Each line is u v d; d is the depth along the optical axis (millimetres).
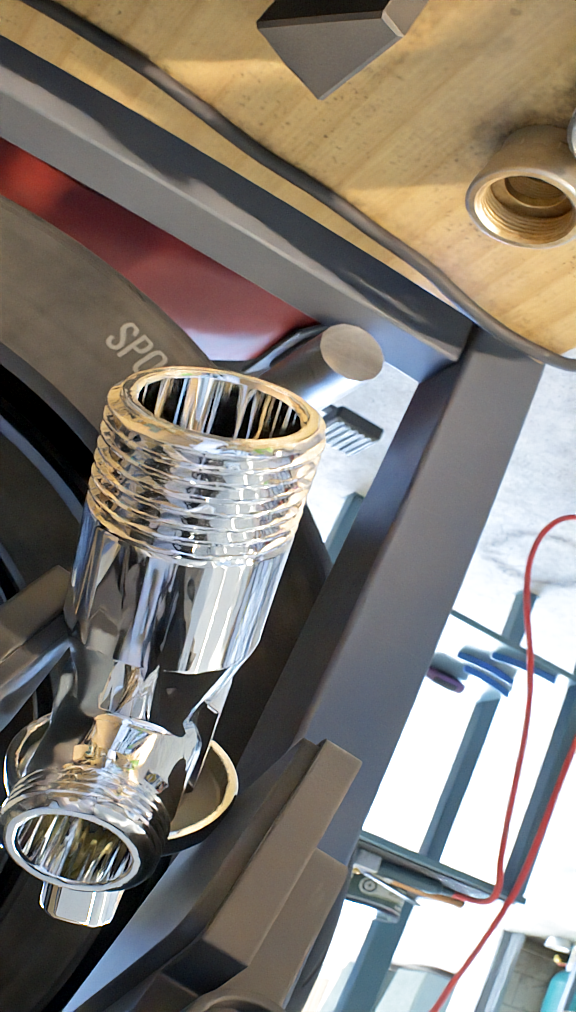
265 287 509
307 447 106
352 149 421
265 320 871
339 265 498
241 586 112
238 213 480
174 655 115
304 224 496
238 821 122
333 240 501
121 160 462
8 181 763
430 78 378
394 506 471
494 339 522
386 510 475
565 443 1964
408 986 8581
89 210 786
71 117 455
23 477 619
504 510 2227
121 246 793
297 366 514
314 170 437
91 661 119
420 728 3536
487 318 467
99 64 419
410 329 505
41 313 493
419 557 461
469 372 507
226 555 109
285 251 486
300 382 516
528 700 2032
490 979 6092
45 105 451
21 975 573
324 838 401
